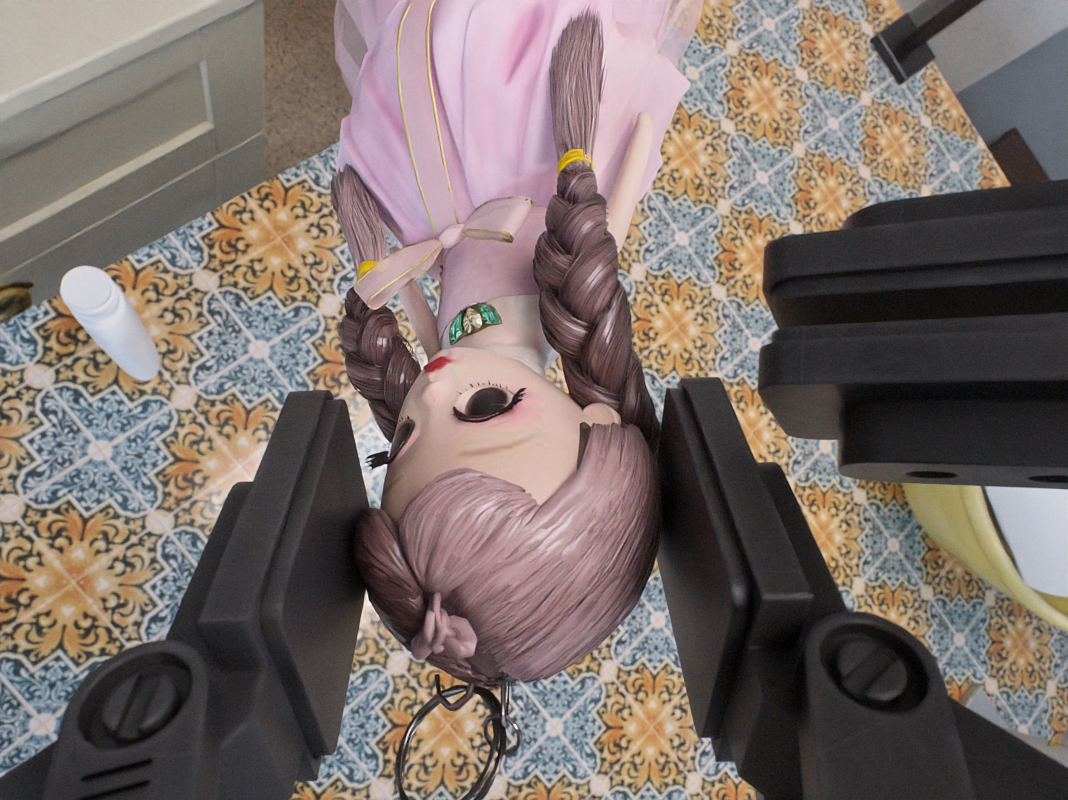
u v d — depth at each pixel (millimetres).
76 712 63
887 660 68
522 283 117
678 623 98
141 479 477
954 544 611
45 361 467
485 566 86
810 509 667
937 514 614
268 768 73
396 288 123
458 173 127
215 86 614
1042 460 73
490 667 93
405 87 128
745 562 74
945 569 716
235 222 521
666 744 584
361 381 123
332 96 1390
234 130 701
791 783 73
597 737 564
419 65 126
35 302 746
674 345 639
